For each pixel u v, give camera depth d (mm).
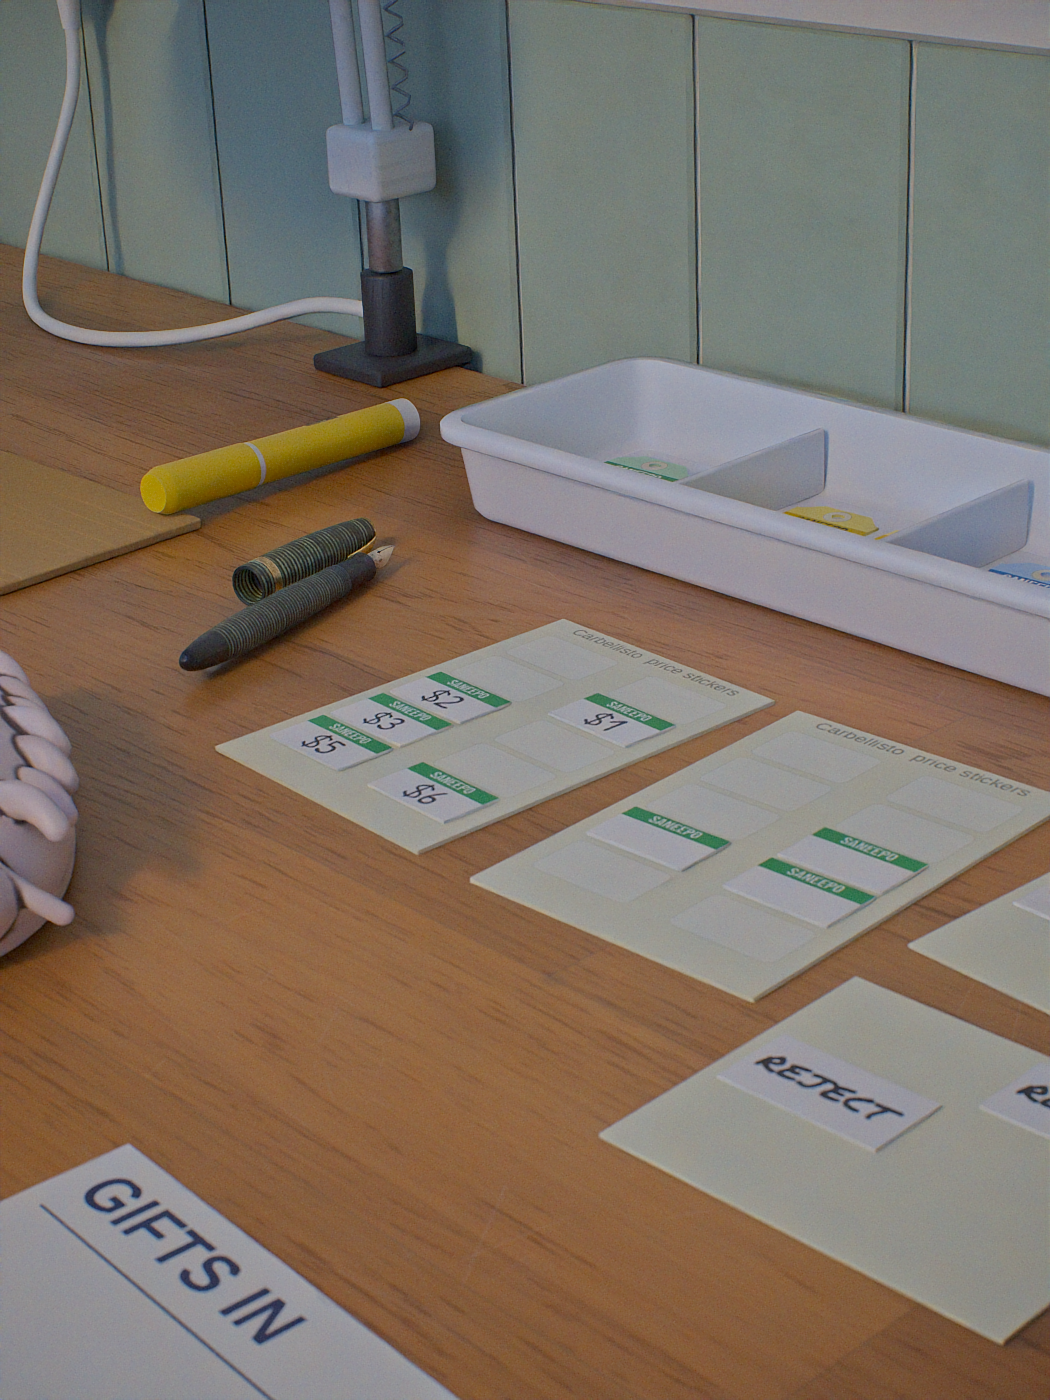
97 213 1230
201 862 638
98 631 784
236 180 1137
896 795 654
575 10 947
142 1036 561
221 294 1173
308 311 1054
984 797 651
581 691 724
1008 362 847
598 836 637
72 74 1167
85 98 1207
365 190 995
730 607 782
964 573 705
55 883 610
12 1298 474
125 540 848
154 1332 463
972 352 857
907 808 647
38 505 885
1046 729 691
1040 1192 492
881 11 838
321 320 1122
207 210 1160
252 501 892
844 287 890
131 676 750
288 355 1063
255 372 1042
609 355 991
